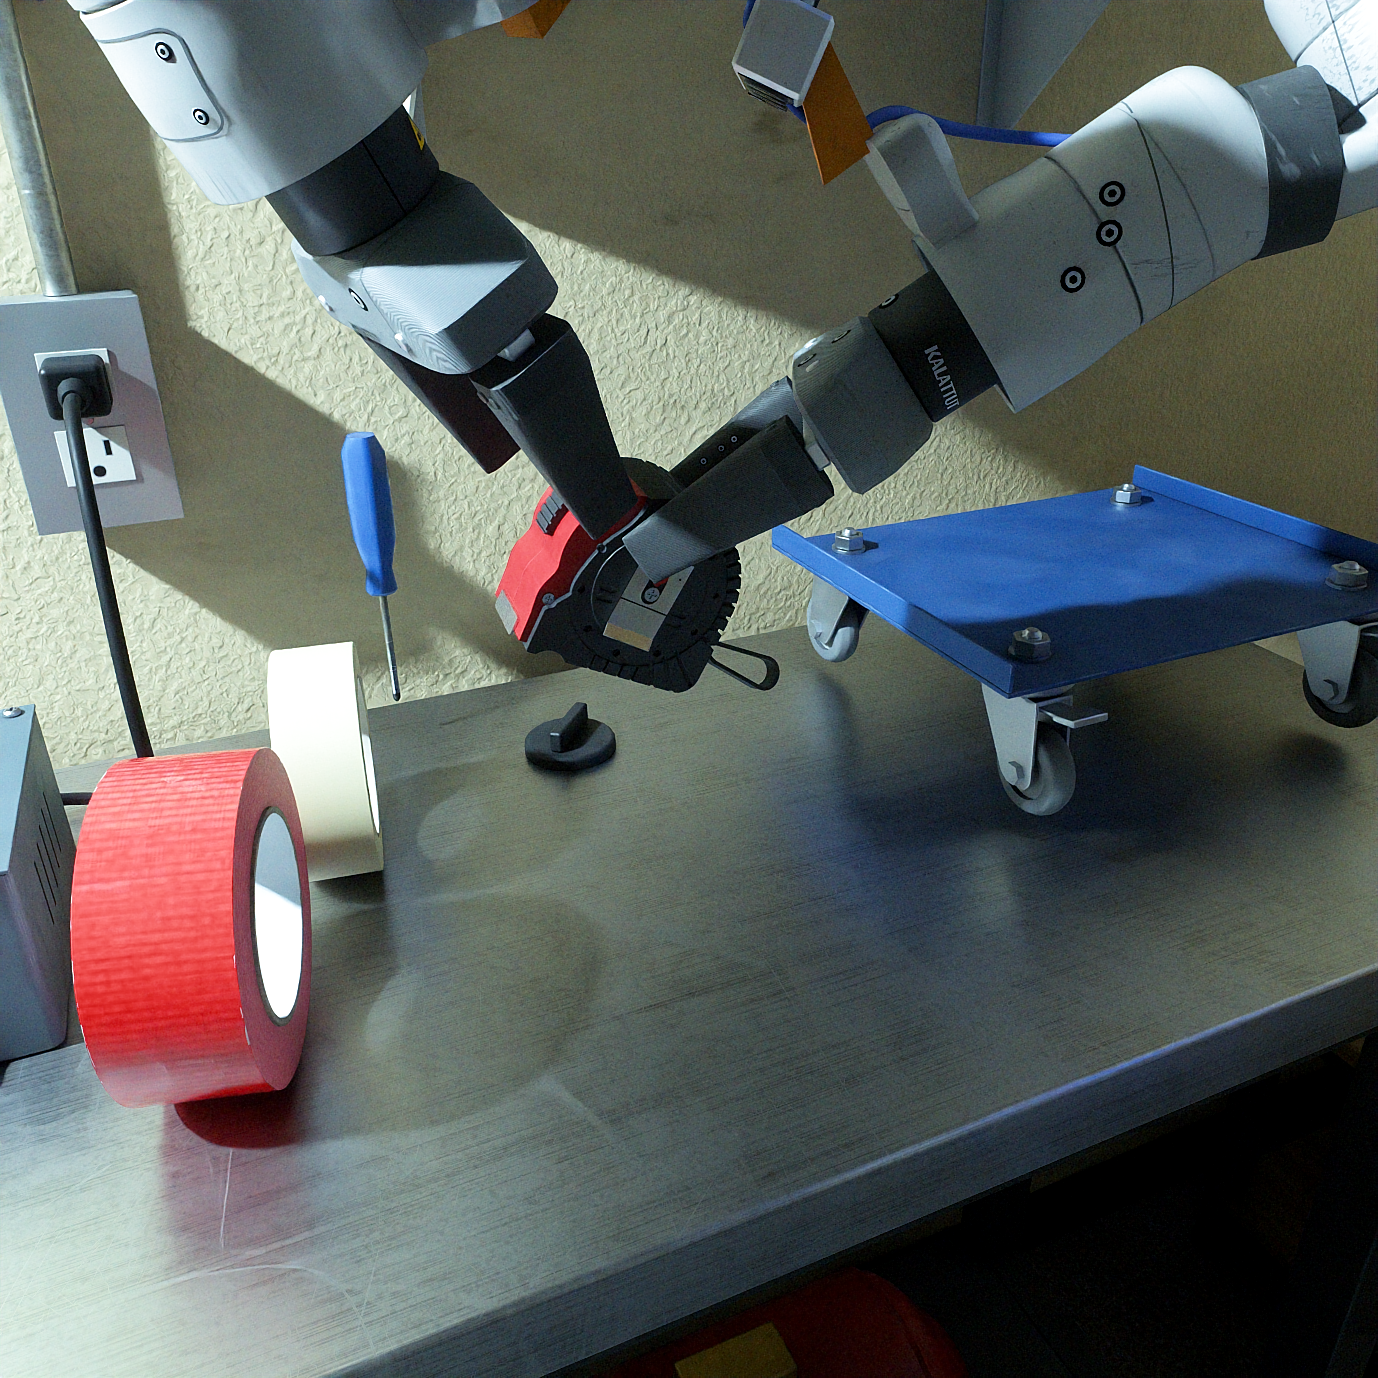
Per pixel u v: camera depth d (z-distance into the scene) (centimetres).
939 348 40.7
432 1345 35.2
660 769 65.8
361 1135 42.2
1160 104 37.6
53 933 48.3
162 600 68.5
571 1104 43.4
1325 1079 152.5
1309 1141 140.2
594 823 60.8
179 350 63.5
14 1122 42.9
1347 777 64.1
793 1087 44.0
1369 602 63.3
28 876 45.7
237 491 67.7
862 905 54.2
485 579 76.3
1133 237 37.8
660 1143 41.7
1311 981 49.0
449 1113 43.1
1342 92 37.7
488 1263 37.4
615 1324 38.3
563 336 33.7
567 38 65.2
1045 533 74.5
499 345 33.1
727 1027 47.0
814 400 38.9
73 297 58.1
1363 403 103.9
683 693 74.5
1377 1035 68.0
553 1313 36.8
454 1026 47.2
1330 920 52.7
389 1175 40.6
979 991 48.7
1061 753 56.8
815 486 39.9
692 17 67.4
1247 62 84.3
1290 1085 149.2
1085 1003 48.0
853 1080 44.3
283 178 30.3
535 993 49.0
